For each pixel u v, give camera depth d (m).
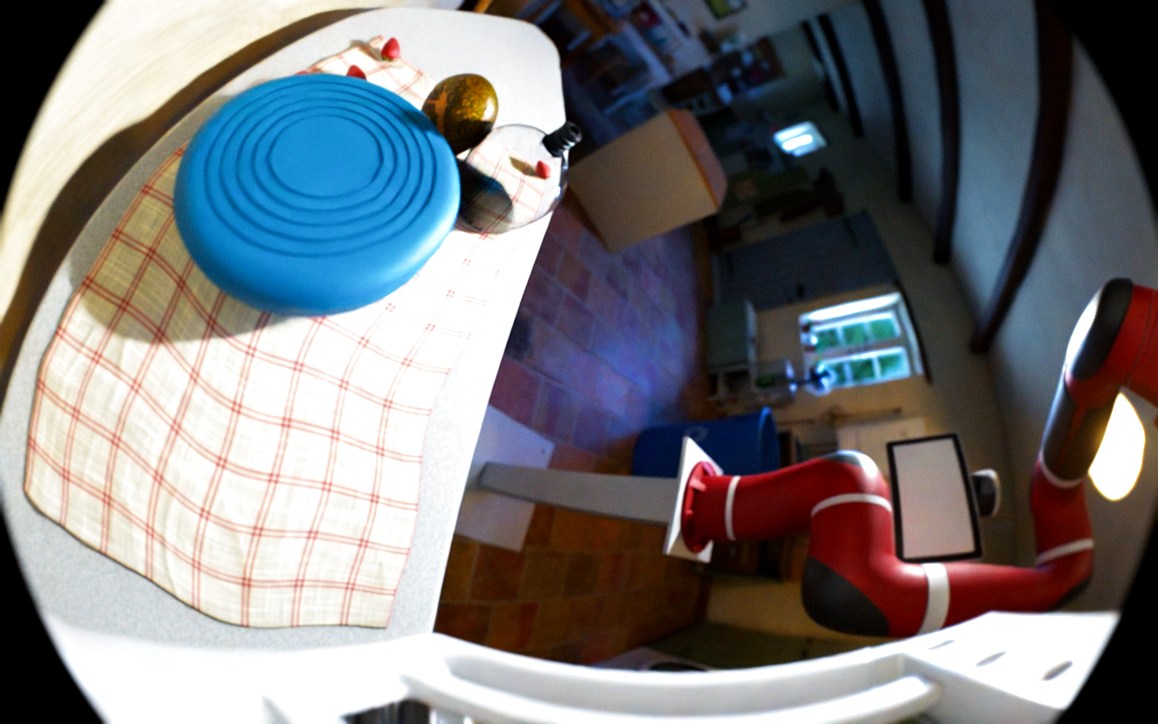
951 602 0.175
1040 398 0.758
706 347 3.178
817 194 3.255
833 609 0.274
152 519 0.078
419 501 0.226
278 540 0.140
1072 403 0.087
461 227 0.292
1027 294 0.810
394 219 0.173
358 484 0.192
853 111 2.735
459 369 0.274
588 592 1.484
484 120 0.241
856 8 1.235
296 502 0.157
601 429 1.766
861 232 2.667
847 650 1.265
